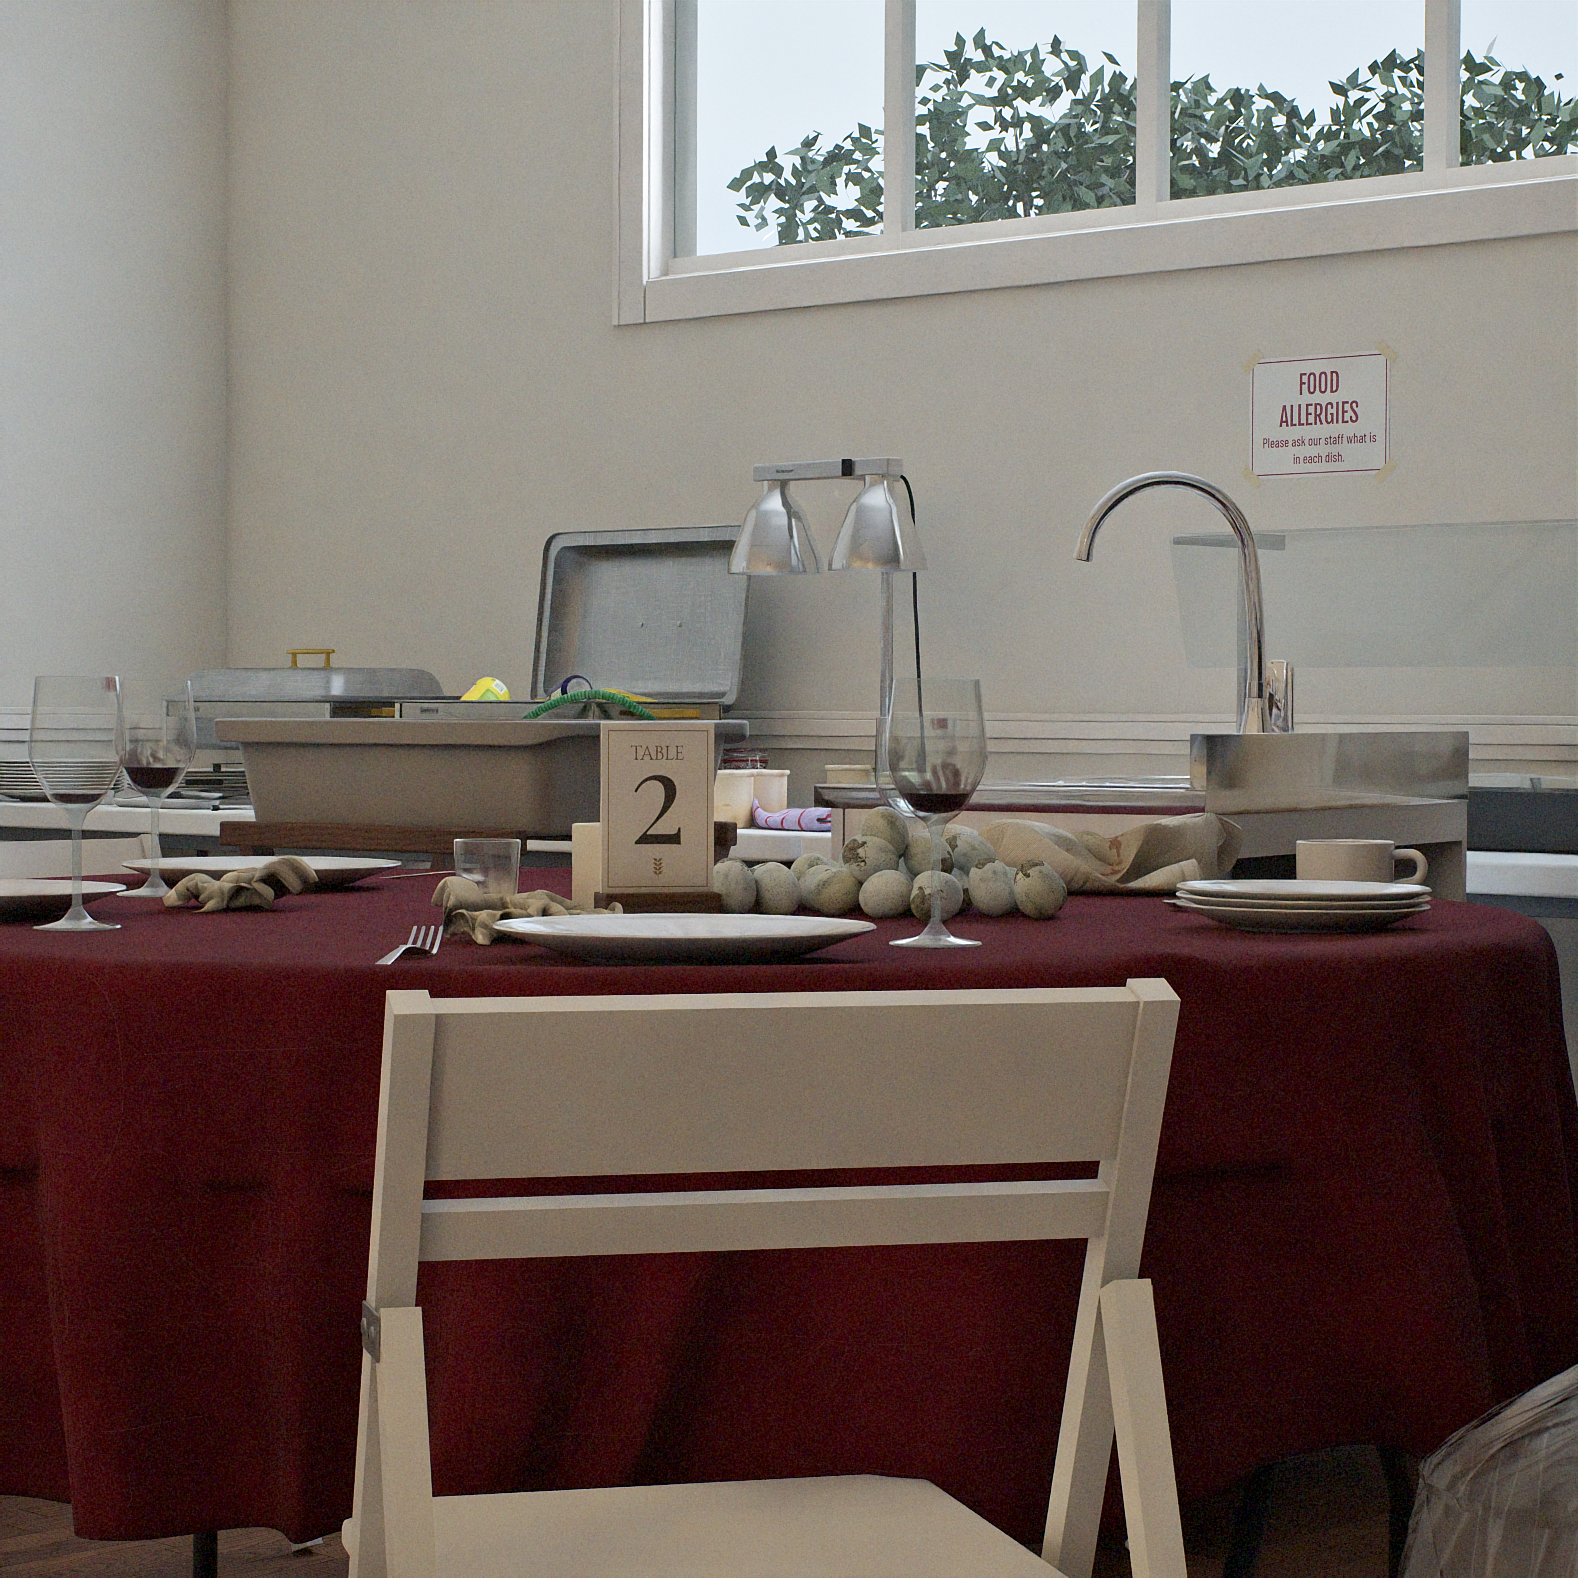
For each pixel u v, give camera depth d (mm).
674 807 3100
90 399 7793
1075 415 6387
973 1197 2069
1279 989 2554
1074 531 6393
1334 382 6006
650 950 2492
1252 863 4843
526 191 7363
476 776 4178
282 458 7916
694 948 2485
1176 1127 2510
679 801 3101
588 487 7249
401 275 7634
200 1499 2450
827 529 6802
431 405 7574
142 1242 2435
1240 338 6139
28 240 7673
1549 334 5725
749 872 3129
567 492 7291
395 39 7637
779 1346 2436
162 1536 2422
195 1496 2448
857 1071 2016
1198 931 2952
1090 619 6371
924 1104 2035
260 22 7948
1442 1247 2624
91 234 7786
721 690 6816
